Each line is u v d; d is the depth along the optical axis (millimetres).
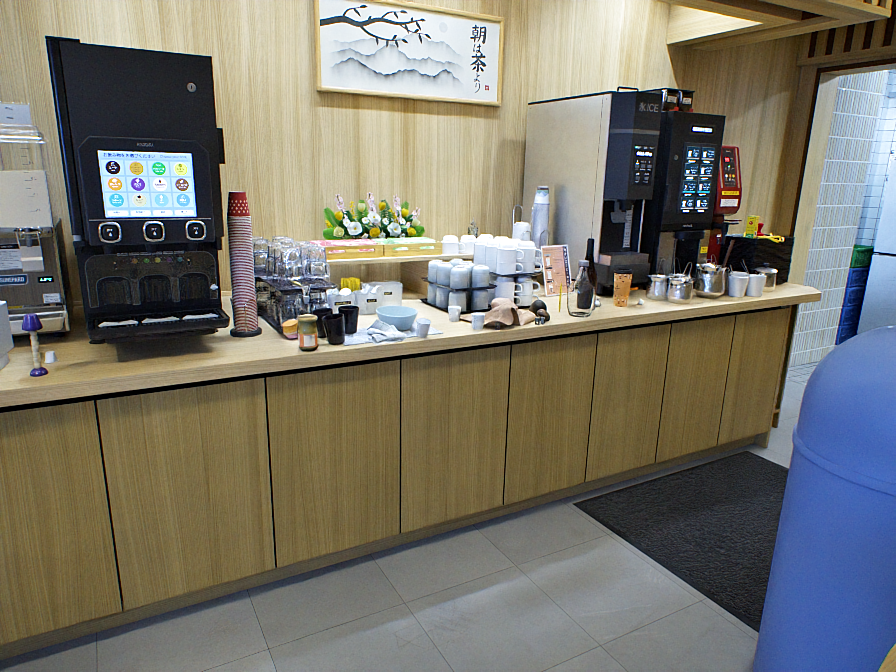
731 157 3161
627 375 2668
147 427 1763
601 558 2330
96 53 1580
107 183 1597
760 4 2885
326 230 2766
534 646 1887
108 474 1743
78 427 1677
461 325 2313
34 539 1691
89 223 1595
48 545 1712
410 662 1814
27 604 1722
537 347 2388
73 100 1580
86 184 1571
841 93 4272
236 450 1906
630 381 2686
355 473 2131
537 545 2403
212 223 1737
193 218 1710
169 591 1911
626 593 2137
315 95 2738
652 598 2115
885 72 4456
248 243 2030
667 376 2796
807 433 1538
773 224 4494
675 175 2947
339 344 2022
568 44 3301
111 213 1617
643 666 1819
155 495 1820
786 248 3318
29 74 2241
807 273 4587
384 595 2099
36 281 1947
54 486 1683
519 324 2317
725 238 3218
